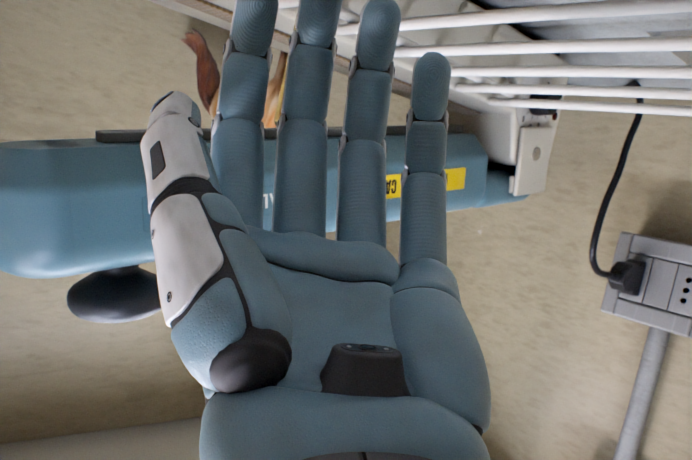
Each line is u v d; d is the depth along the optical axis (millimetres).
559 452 631
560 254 649
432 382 130
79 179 253
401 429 115
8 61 489
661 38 226
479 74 336
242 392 119
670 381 557
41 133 519
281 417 112
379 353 126
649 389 553
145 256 282
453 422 120
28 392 558
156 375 647
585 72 289
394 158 381
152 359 640
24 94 503
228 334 118
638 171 596
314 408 115
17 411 555
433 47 309
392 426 115
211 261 127
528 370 665
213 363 118
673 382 555
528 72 312
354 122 197
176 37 582
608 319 605
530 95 457
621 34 419
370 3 187
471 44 292
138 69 564
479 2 416
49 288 552
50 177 247
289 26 319
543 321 657
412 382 132
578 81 582
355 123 197
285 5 276
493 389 696
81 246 257
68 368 580
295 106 198
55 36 509
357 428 113
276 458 106
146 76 570
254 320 120
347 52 353
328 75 199
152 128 170
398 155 385
